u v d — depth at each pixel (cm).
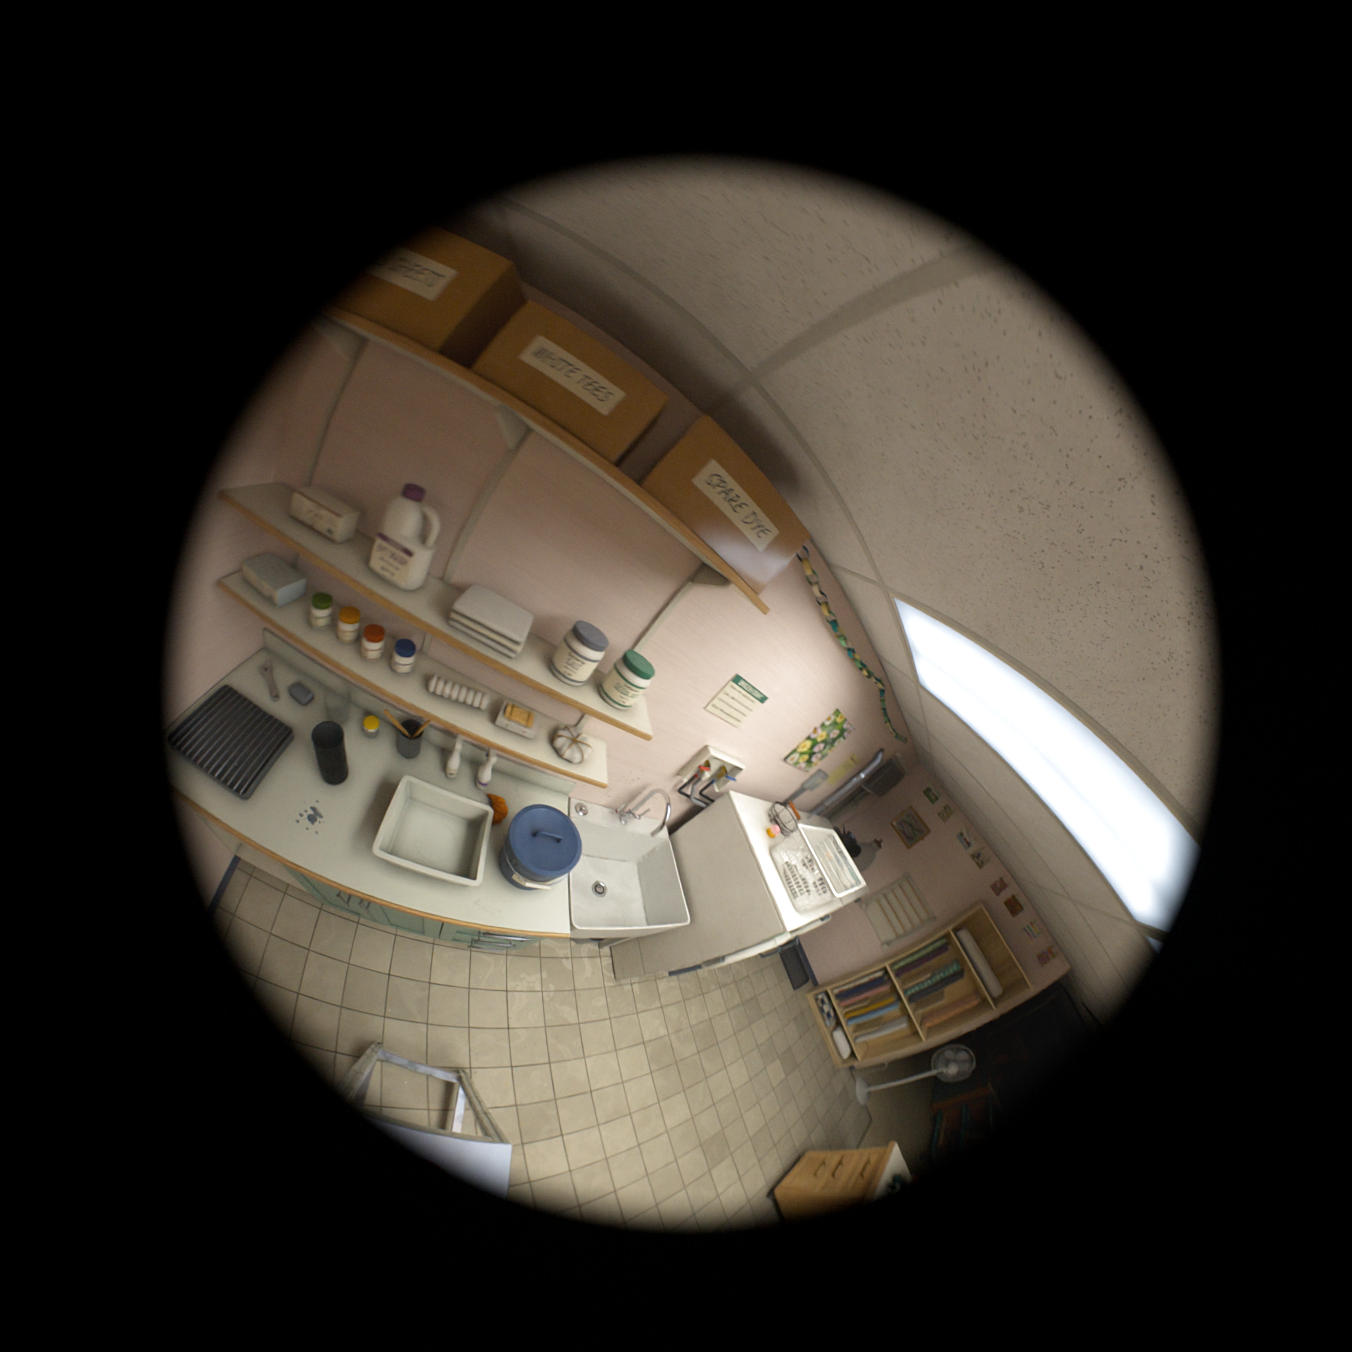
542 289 21.7
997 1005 67.5
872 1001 147.8
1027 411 7.6
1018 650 31.5
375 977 42.9
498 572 63.0
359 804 48.4
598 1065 72.6
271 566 23.0
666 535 70.6
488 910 60.1
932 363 11.3
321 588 40.9
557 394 30.2
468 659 73.5
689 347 31.0
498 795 93.1
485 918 57.6
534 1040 68.6
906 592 56.8
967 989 100.5
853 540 59.2
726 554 56.6
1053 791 38.2
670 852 139.6
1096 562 10.1
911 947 152.7
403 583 42.5
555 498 57.1
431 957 69.9
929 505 29.6
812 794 191.8
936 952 131.9
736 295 16.1
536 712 89.2
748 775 149.4
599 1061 74.9
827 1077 104.8
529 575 66.4
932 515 30.7
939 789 215.8
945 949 127.3
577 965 118.6
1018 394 7.1
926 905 172.3
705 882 119.9
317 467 23.2
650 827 143.0
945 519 28.9
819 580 90.4
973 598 35.7
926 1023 97.9
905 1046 94.8
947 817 197.2
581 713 97.5
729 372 33.2
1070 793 30.9
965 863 165.1
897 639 84.7
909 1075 110.8
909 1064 126.6
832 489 47.6
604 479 54.7
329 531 28.6
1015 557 21.3
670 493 47.0
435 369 22.5
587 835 124.0
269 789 24.6
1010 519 18.3
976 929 126.4
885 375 16.7
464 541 54.1
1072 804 30.9
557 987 100.5
